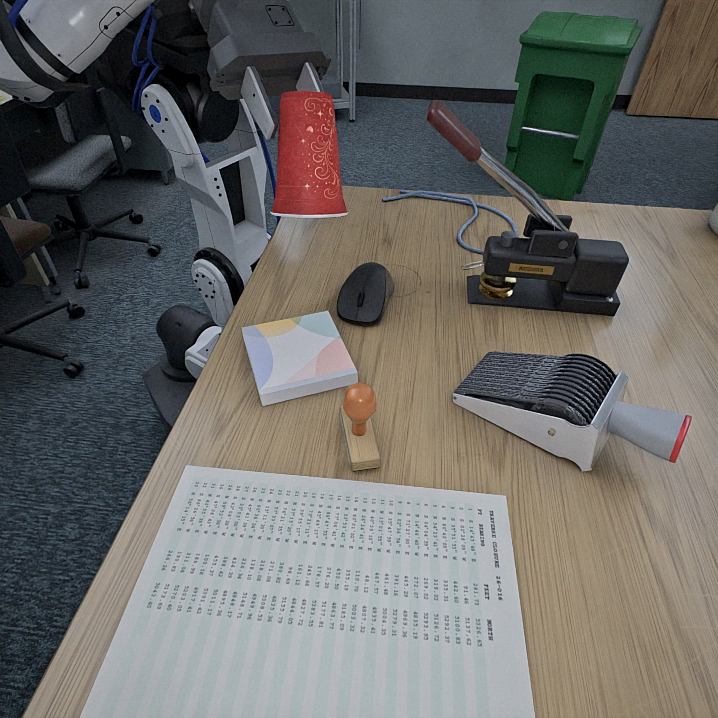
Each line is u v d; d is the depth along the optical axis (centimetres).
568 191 273.8
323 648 33.6
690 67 356.6
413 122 369.9
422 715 30.9
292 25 49.0
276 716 30.8
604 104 251.6
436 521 40.3
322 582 36.7
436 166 312.2
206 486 42.5
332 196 48.5
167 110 86.3
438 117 48.4
